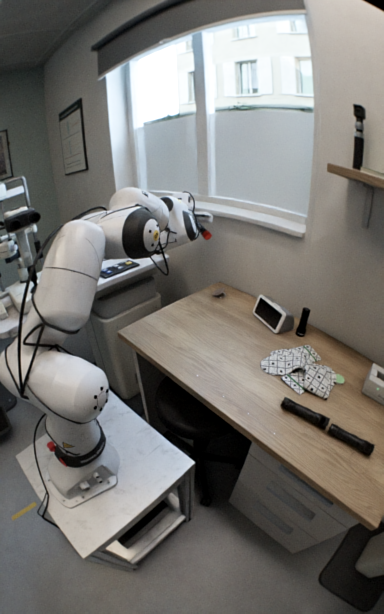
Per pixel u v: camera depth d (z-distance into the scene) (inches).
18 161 60.01
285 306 38.85
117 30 16.20
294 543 32.24
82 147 51.07
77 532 21.44
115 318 48.70
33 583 32.89
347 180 20.66
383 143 13.97
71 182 66.07
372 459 20.37
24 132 53.48
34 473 25.88
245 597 32.35
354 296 28.82
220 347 32.87
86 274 16.29
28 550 37.79
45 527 41.87
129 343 34.88
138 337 34.93
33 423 60.27
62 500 23.55
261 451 27.39
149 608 31.71
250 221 34.06
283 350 31.71
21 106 44.76
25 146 57.73
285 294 37.67
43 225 82.83
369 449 20.12
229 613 30.40
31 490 47.48
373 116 12.28
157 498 24.44
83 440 20.76
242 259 40.27
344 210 23.45
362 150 15.59
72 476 22.51
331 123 16.79
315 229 28.09
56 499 23.85
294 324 36.17
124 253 19.14
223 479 49.66
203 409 35.06
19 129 51.36
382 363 29.58
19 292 36.28
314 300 34.21
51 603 30.51
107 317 48.50
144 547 35.53
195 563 37.87
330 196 23.70
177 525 38.97
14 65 26.95
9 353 16.76
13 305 38.42
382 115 11.33
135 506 23.68
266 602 31.07
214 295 41.53
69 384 15.15
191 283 52.93
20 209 26.54
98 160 51.05
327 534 24.66
